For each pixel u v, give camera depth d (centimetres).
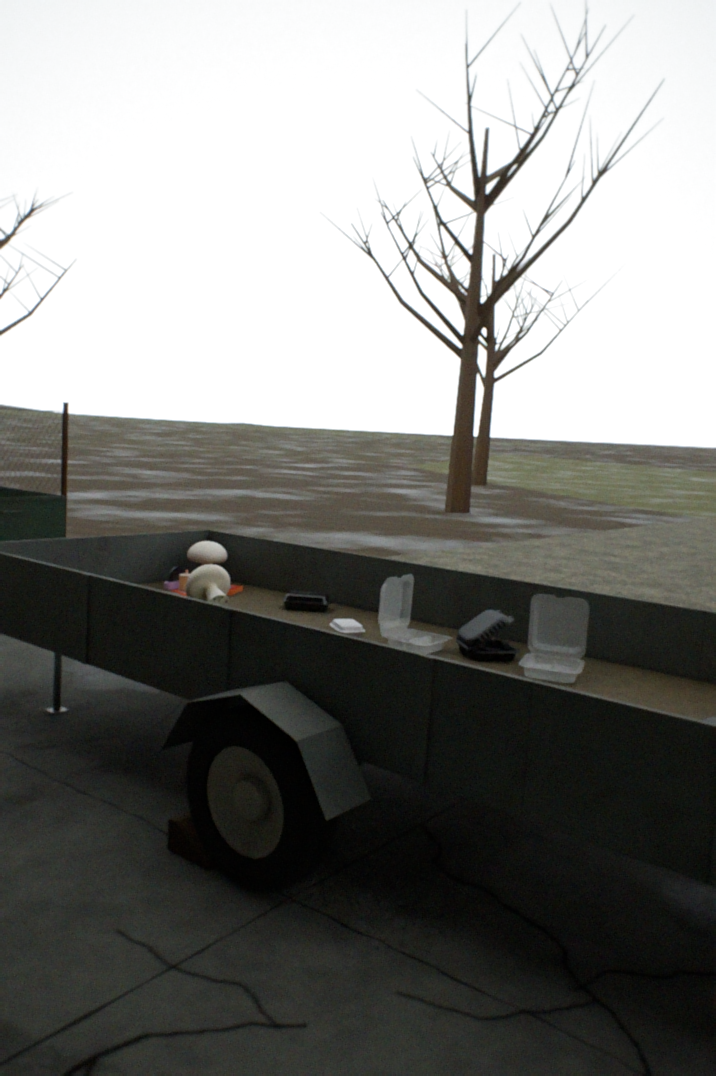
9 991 205.3
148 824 296.3
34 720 393.0
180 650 297.9
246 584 487.0
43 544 420.7
